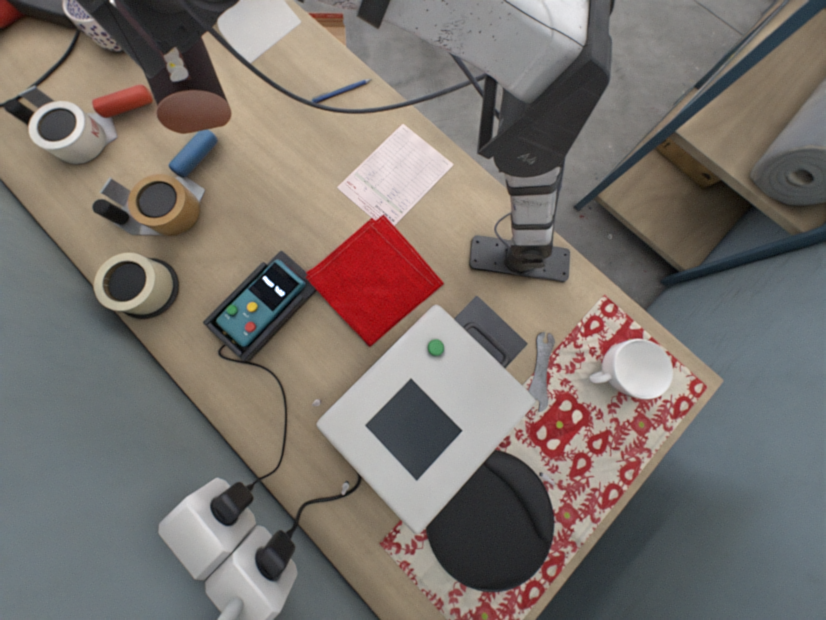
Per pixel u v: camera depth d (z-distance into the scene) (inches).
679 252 58.62
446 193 26.61
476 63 9.34
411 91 69.29
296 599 17.22
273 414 23.31
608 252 63.42
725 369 36.23
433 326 18.08
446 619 21.18
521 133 10.48
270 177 26.63
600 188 57.11
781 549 21.37
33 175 26.36
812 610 18.43
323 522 22.10
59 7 27.50
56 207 25.89
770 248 44.15
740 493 25.71
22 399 13.88
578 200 65.31
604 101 69.55
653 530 28.76
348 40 71.39
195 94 13.71
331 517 22.17
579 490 22.67
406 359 17.73
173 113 14.28
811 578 19.38
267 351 24.11
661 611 23.81
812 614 18.32
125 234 25.57
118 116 27.44
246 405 23.40
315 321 24.56
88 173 26.46
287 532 17.01
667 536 27.47
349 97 28.09
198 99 14.03
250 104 27.83
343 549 21.83
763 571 21.23
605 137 67.98
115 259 22.88
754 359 34.29
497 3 7.79
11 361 14.84
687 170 60.68
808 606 18.65
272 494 22.69
